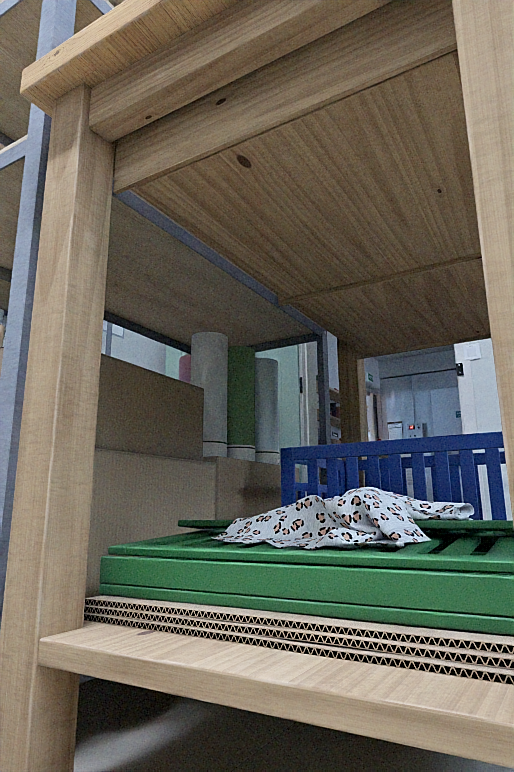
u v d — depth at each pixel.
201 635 0.509
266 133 0.590
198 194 0.702
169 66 0.599
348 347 1.477
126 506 0.838
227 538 0.671
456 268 0.923
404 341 1.320
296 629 0.472
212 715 0.786
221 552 0.566
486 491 2.529
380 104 0.549
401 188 0.692
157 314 1.425
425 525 0.597
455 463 1.215
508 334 0.342
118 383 0.882
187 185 0.682
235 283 1.235
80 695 0.876
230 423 1.313
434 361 7.732
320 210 0.741
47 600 0.527
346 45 0.533
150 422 0.941
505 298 0.347
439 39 0.479
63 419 0.572
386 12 0.515
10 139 1.202
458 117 0.568
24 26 0.928
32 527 0.546
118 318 1.433
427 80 0.518
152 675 0.438
